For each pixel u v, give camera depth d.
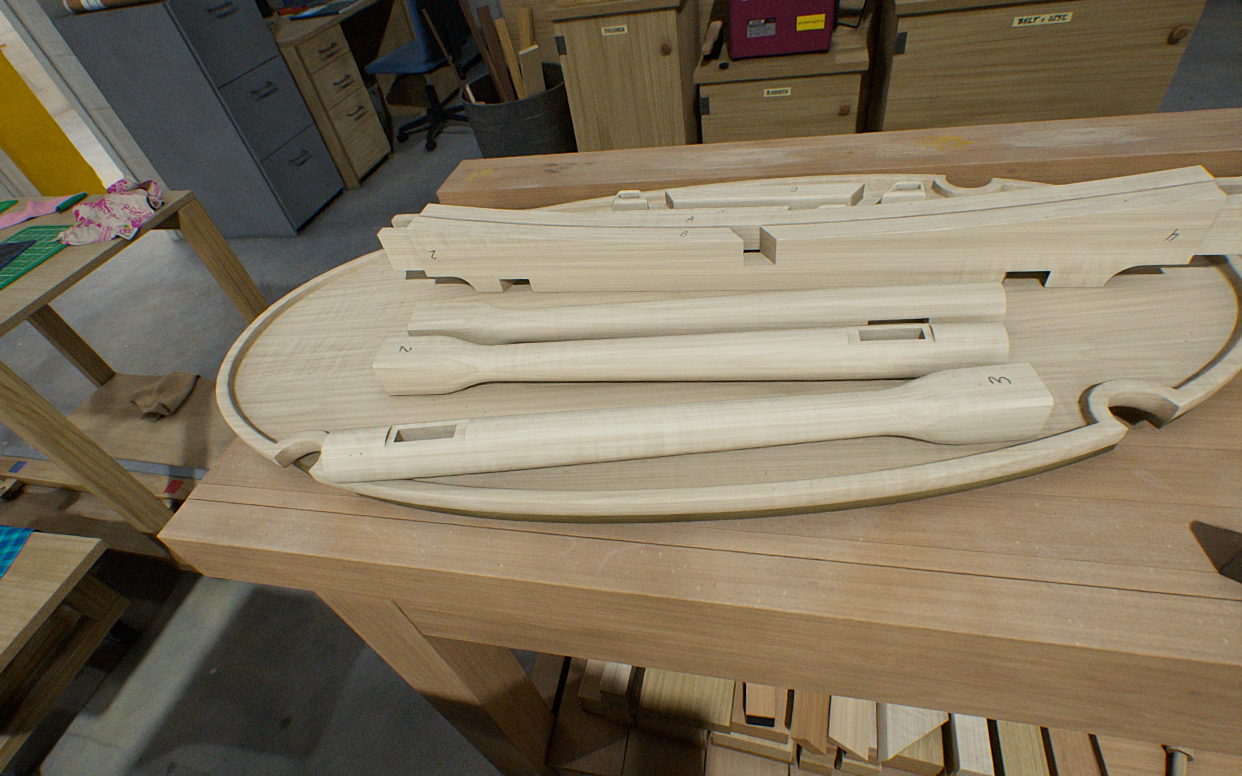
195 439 1.780
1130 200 0.526
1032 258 0.566
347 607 0.659
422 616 0.639
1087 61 1.789
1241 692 0.398
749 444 0.474
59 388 2.405
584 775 1.105
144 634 1.543
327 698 1.352
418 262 0.724
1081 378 0.500
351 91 3.227
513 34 2.615
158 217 1.349
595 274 0.678
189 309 2.694
